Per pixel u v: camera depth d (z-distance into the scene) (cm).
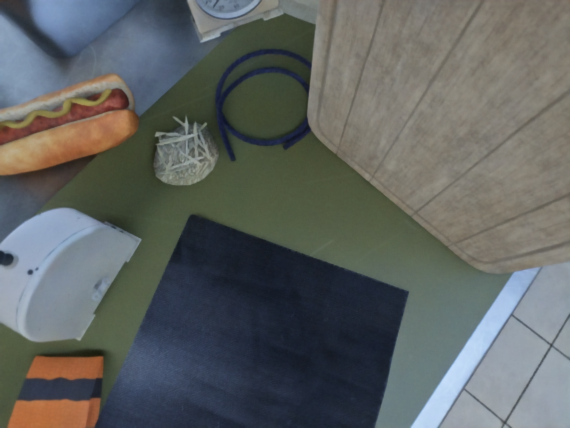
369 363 29.4
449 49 17.1
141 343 29.9
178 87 36.8
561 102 15.1
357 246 32.5
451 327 30.6
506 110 17.3
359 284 31.4
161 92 37.1
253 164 34.5
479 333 30.9
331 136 32.5
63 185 34.2
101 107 31.0
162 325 30.3
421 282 31.6
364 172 33.2
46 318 24.3
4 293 22.1
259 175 34.2
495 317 31.3
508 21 14.2
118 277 31.5
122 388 29.0
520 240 24.0
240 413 28.6
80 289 26.6
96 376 29.1
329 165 34.6
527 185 19.9
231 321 30.5
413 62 19.2
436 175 25.4
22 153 30.8
